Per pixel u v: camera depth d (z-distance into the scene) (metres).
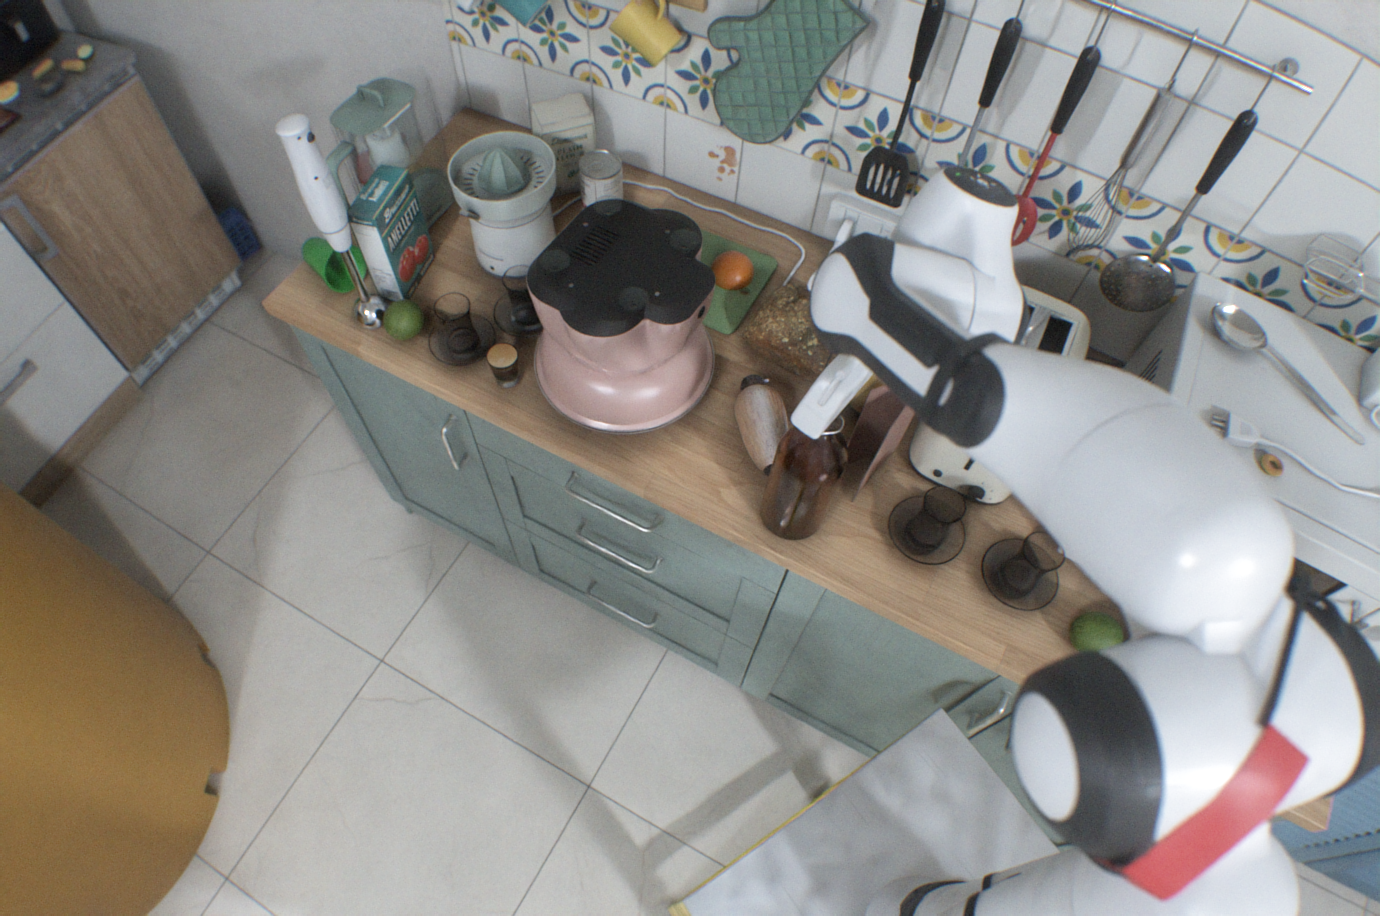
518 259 1.315
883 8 1.020
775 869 0.976
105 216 1.927
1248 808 0.365
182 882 1.711
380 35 1.546
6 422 1.928
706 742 1.846
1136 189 1.034
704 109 1.307
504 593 2.021
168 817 1.604
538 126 1.330
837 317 0.630
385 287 1.320
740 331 1.310
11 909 1.272
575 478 1.304
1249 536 0.366
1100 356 1.281
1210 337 0.959
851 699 1.510
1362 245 0.906
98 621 1.428
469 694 1.905
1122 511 0.409
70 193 1.810
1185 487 0.388
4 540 1.212
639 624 1.687
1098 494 0.424
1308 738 0.364
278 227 2.451
